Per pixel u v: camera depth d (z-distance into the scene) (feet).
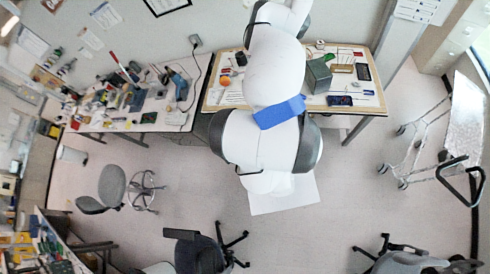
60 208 7.918
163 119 3.923
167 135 4.244
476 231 2.618
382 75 3.785
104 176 4.510
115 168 4.502
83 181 7.841
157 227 5.816
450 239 3.104
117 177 4.323
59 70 4.434
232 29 3.574
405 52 2.814
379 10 2.339
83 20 2.730
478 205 2.813
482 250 2.153
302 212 4.939
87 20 2.772
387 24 2.356
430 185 4.005
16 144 6.933
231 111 0.997
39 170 8.264
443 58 4.009
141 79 4.783
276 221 5.028
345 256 4.151
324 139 5.509
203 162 6.255
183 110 3.849
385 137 4.985
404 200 4.174
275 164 0.916
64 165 9.161
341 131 5.450
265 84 0.774
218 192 5.756
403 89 5.296
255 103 0.869
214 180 5.931
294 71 0.814
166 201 6.089
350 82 3.036
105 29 3.224
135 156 7.205
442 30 3.262
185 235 2.977
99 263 5.134
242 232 5.136
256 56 0.858
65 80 5.385
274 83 0.766
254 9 1.246
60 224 5.658
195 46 3.863
